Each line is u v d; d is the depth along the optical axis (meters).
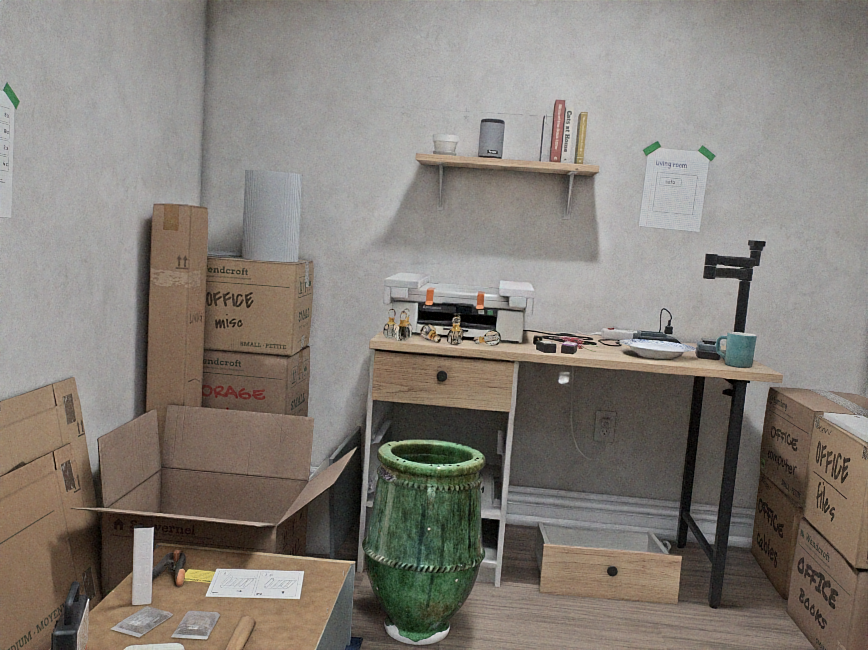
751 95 2.878
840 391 2.970
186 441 2.610
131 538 2.222
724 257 2.584
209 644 1.651
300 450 2.590
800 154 2.887
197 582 1.921
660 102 2.905
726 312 2.971
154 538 2.218
